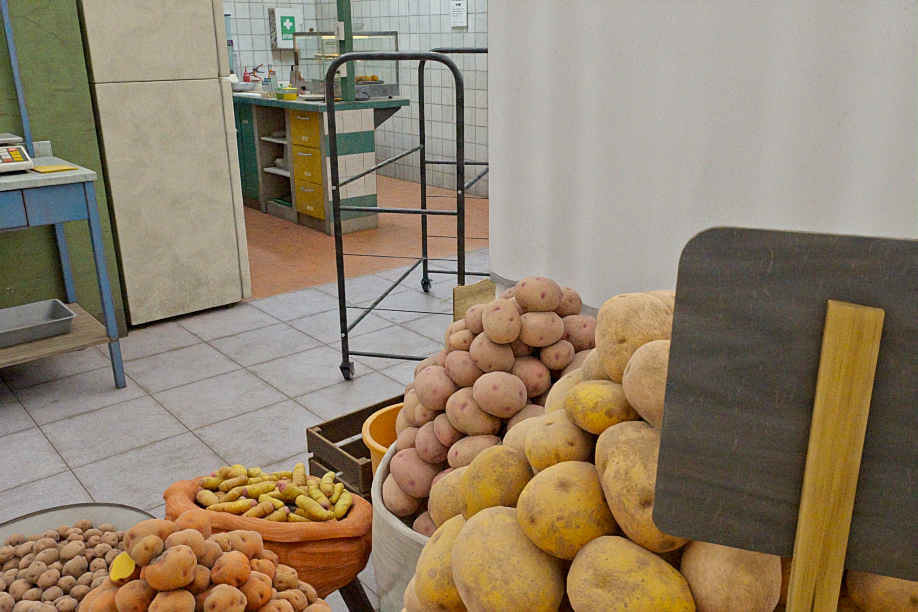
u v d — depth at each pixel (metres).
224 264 3.954
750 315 0.463
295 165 5.694
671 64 1.519
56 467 2.564
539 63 1.787
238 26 7.704
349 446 2.484
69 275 3.419
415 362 3.374
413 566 1.401
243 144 6.275
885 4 1.212
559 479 0.602
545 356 1.396
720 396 0.484
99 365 3.364
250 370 3.304
